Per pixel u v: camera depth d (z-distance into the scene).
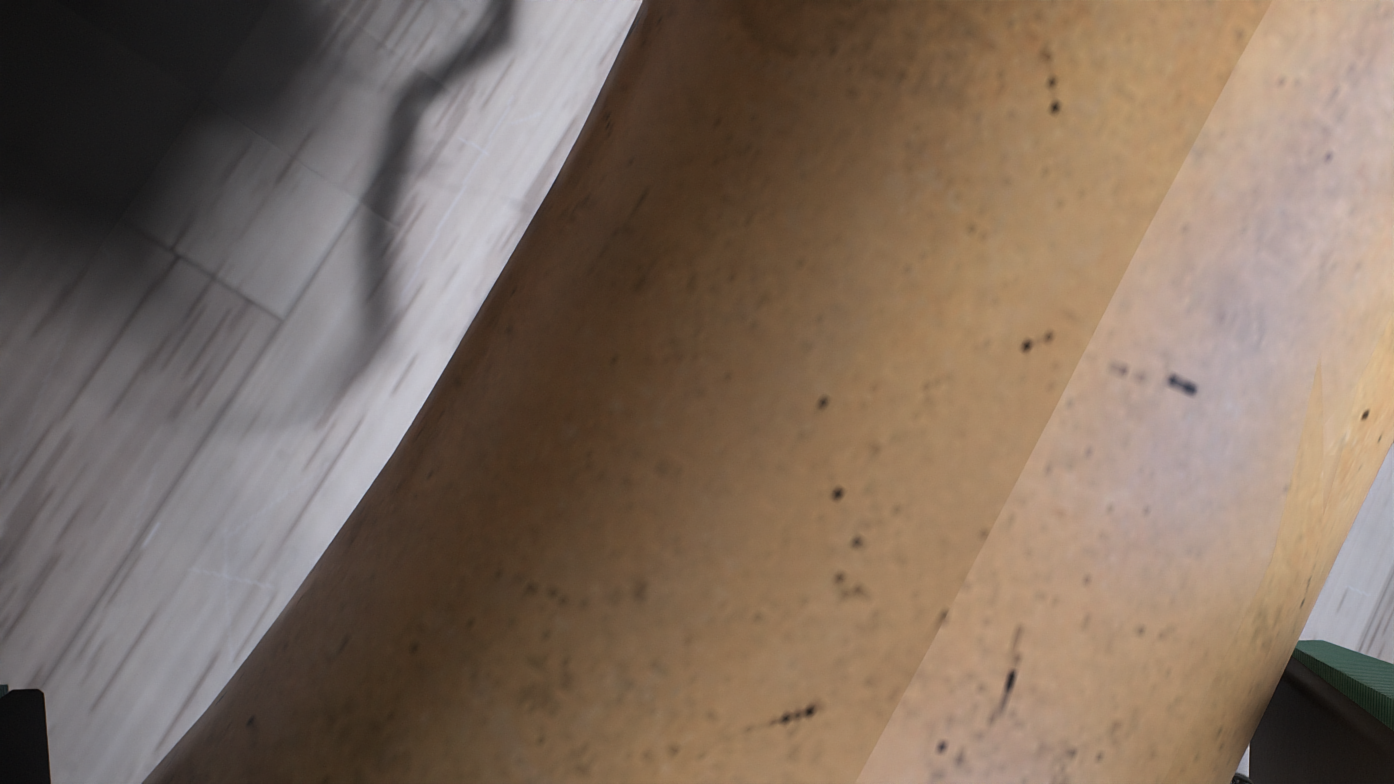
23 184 0.168
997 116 0.082
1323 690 0.104
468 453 0.089
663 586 0.082
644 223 0.087
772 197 0.084
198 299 0.176
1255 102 0.084
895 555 0.082
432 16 0.187
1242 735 0.097
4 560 0.167
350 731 0.085
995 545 0.083
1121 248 0.083
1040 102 0.082
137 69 0.173
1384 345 0.092
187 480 0.175
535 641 0.083
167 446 0.174
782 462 0.082
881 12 0.084
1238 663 0.092
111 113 0.172
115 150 0.172
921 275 0.082
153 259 0.173
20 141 0.168
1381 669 0.105
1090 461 0.084
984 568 0.083
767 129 0.085
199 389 0.175
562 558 0.083
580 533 0.083
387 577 0.088
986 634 0.083
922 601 0.082
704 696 0.081
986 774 0.084
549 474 0.085
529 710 0.082
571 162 0.096
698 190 0.086
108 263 0.172
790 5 0.086
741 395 0.083
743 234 0.084
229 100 0.177
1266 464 0.089
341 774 0.085
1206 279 0.084
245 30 0.178
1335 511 0.095
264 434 0.178
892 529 0.082
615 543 0.083
